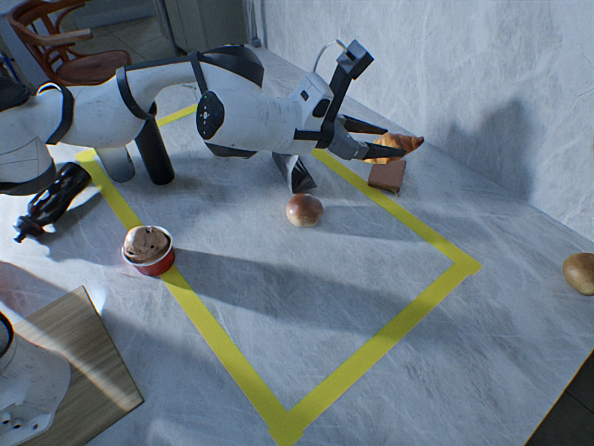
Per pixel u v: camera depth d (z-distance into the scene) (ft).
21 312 2.530
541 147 2.761
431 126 3.465
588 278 2.380
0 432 1.962
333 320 2.455
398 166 3.281
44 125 2.092
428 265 2.709
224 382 2.216
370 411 2.097
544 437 4.329
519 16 2.428
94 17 11.837
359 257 2.767
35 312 2.496
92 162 3.517
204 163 3.469
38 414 2.030
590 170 2.567
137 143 2.959
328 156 3.494
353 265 2.723
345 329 2.413
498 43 2.623
